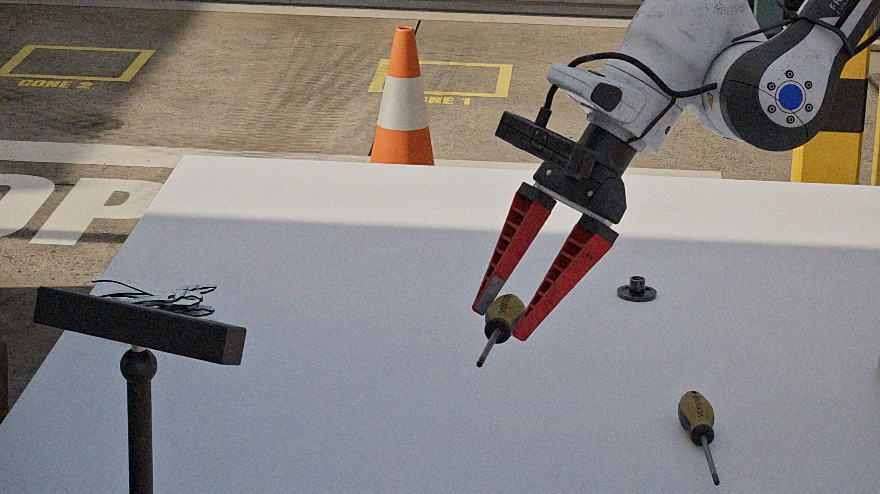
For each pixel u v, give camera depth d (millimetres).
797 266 2939
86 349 2586
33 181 5901
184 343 1583
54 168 6027
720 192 3257
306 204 3150
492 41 7621
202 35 7601
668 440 2371
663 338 2667
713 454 2338
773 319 2741
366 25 7812
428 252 2958
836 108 4173
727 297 2815
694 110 2140
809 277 2897
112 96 6781
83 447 2315
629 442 2363
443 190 3232
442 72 7177
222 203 3145
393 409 2435
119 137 6340
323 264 2900
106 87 6885
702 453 2340
